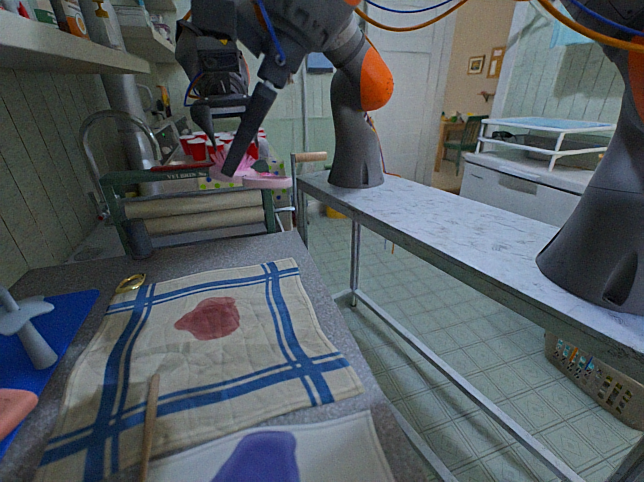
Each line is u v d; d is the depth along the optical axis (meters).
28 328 0.389
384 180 1.238
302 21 0.329
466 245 0.727
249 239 0.771
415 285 2.060
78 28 0.695
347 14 0.352
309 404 0.367
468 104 4.816
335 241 2.660
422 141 3.247
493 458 1.100
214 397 0.377
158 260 0.681
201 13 0.315
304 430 0.338
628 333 0.465
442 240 0.752
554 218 1.520
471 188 2.030
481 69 4.454
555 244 0.606
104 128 1.174
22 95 0.725
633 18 0.403
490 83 4.364
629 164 0.505
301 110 2.797
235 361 0.426
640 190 0.477
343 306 1.872
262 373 0.408
